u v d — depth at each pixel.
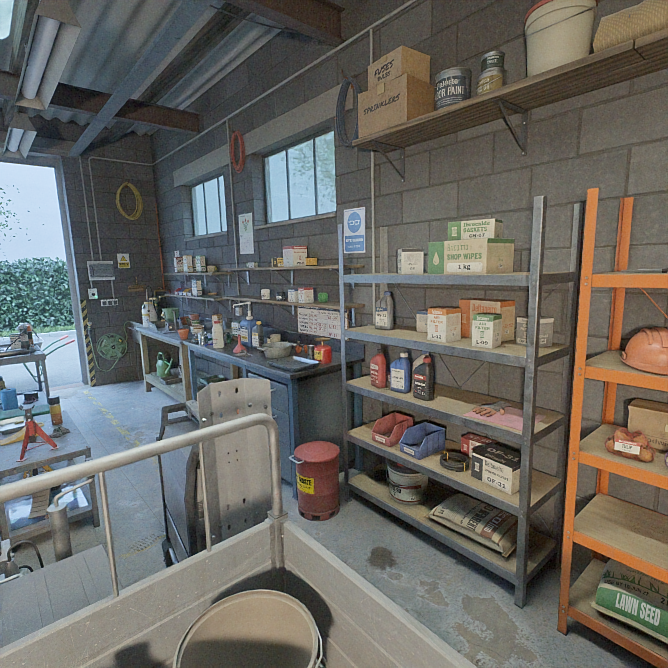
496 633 1.771
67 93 3.855
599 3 1.734
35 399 4.172
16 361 3.764
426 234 2.528
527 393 1.742
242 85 3.874
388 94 2.258
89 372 5.681
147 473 3.244
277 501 1.136
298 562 1.094
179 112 4.506
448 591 2.001
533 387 1.724
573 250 1.901
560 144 1.909
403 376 2.376
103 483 0.852
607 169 1.783
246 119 3.898
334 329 3.289
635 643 1.559
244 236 4.195
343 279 2.530
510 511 1.876
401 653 0.829
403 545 2.333
